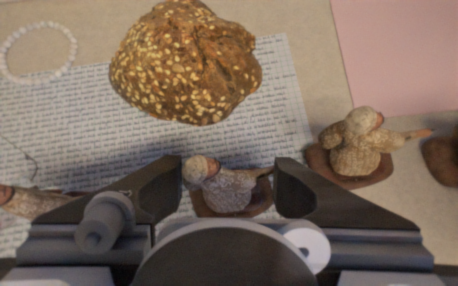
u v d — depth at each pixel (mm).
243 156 260
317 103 272
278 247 92
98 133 276
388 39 287
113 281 116
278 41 296
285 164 188
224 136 267
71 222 125
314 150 244
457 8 292
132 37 267
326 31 296
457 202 239
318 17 302
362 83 274
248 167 257
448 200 239
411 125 261
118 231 113
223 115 261
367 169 221
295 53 291
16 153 274
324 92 276
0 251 248
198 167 168
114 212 115
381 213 136
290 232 100
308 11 305
